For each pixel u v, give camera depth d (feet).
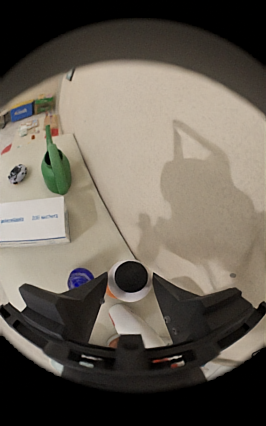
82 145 1.248
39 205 0.644
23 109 3.215
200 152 0.320
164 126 0.379
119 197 0.874
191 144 0.333
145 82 0.323
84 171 1.249
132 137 0.538
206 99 0.213
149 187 0.578
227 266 0.345
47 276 0.623
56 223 0.656
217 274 0.392
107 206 1.155
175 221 0.516
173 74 0.224
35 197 0.857
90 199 1.126
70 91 1.235
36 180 0.926
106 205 1.170
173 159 0.413
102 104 0.627
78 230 0.936
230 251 0.327
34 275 0.564
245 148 0.200
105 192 1.072
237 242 0.299
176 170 0.422
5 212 0.464
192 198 0.409
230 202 0.294
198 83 0.193
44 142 1.172
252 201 0.231
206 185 0.347
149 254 0.817
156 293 0.276
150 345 0.262
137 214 0.754
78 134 1.284
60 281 0.658
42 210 0.642
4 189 0.670
